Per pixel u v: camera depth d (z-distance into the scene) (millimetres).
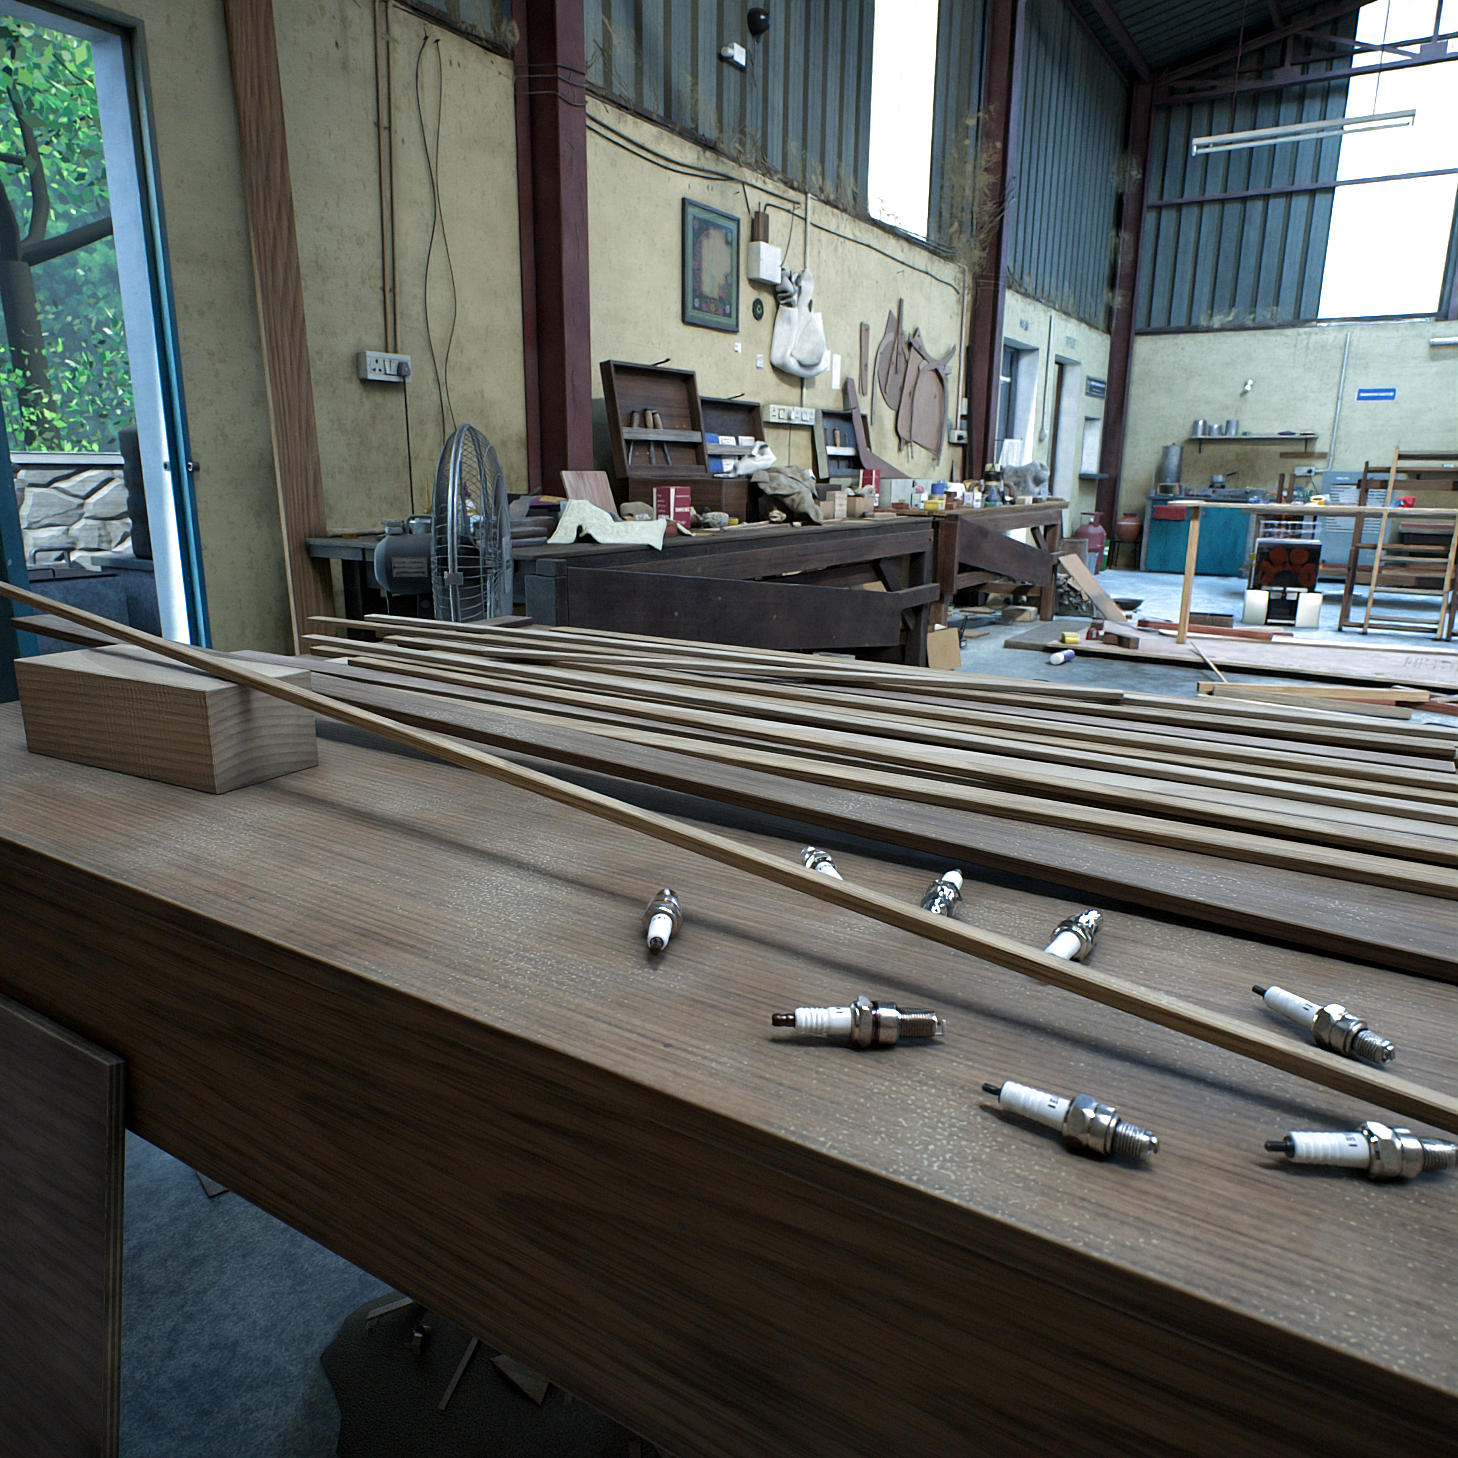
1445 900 658
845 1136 419
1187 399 11222
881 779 864
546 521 3164
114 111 2827
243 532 3146
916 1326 418
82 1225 754
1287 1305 336
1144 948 587
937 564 5621
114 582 5228
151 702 851
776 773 904
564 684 1223
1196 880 635
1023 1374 396
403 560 2160
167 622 3179
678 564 3155
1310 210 10426
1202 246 10954
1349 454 10551
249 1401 1221
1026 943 591
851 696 1138
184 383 2935
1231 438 11076
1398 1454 329
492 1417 1052
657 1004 520
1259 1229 370
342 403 3374
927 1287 411
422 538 2187
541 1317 544
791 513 4083
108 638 1190
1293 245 10535
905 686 1196
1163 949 586
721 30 4971
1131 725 1057
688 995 529
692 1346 488
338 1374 1241
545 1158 517
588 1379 533
